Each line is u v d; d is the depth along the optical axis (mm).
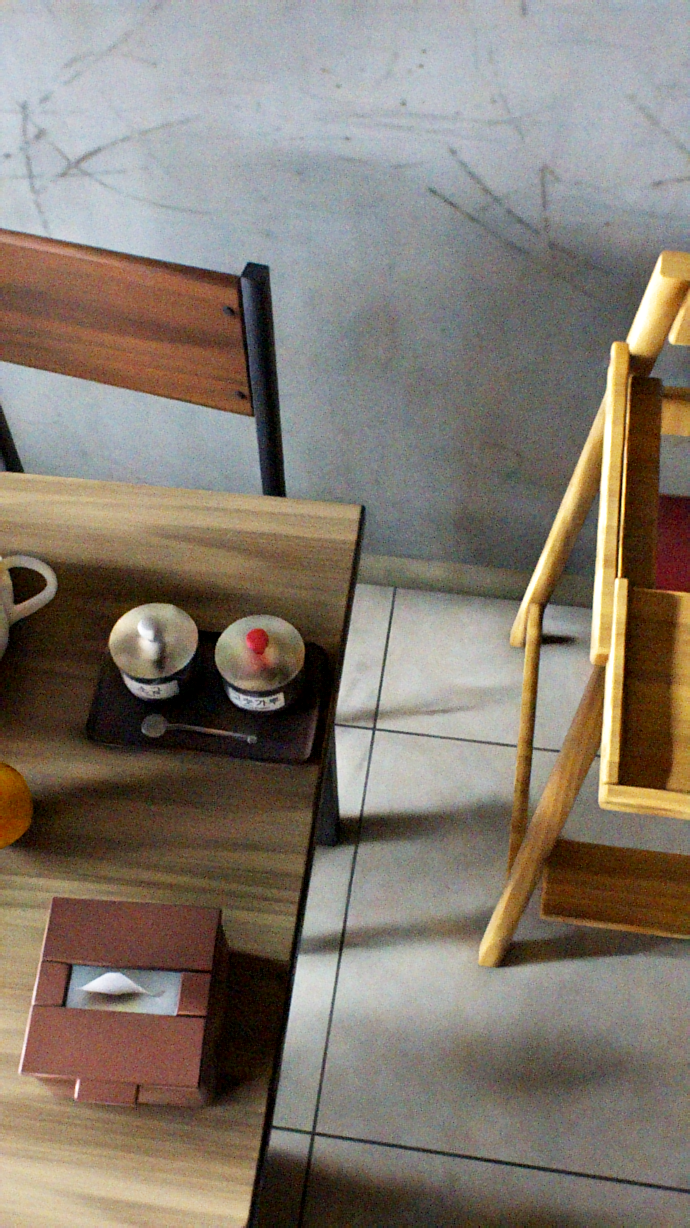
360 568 1972
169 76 1248
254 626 1061
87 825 1049
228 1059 954
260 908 1009
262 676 1038
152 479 1844
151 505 1202
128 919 914
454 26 1156
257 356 1224
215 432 1726
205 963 896
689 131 1213
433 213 1345
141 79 1255
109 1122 936
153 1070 863
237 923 1004
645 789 1012
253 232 1406
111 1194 912
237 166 1330
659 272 1129
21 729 1094
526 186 1297
